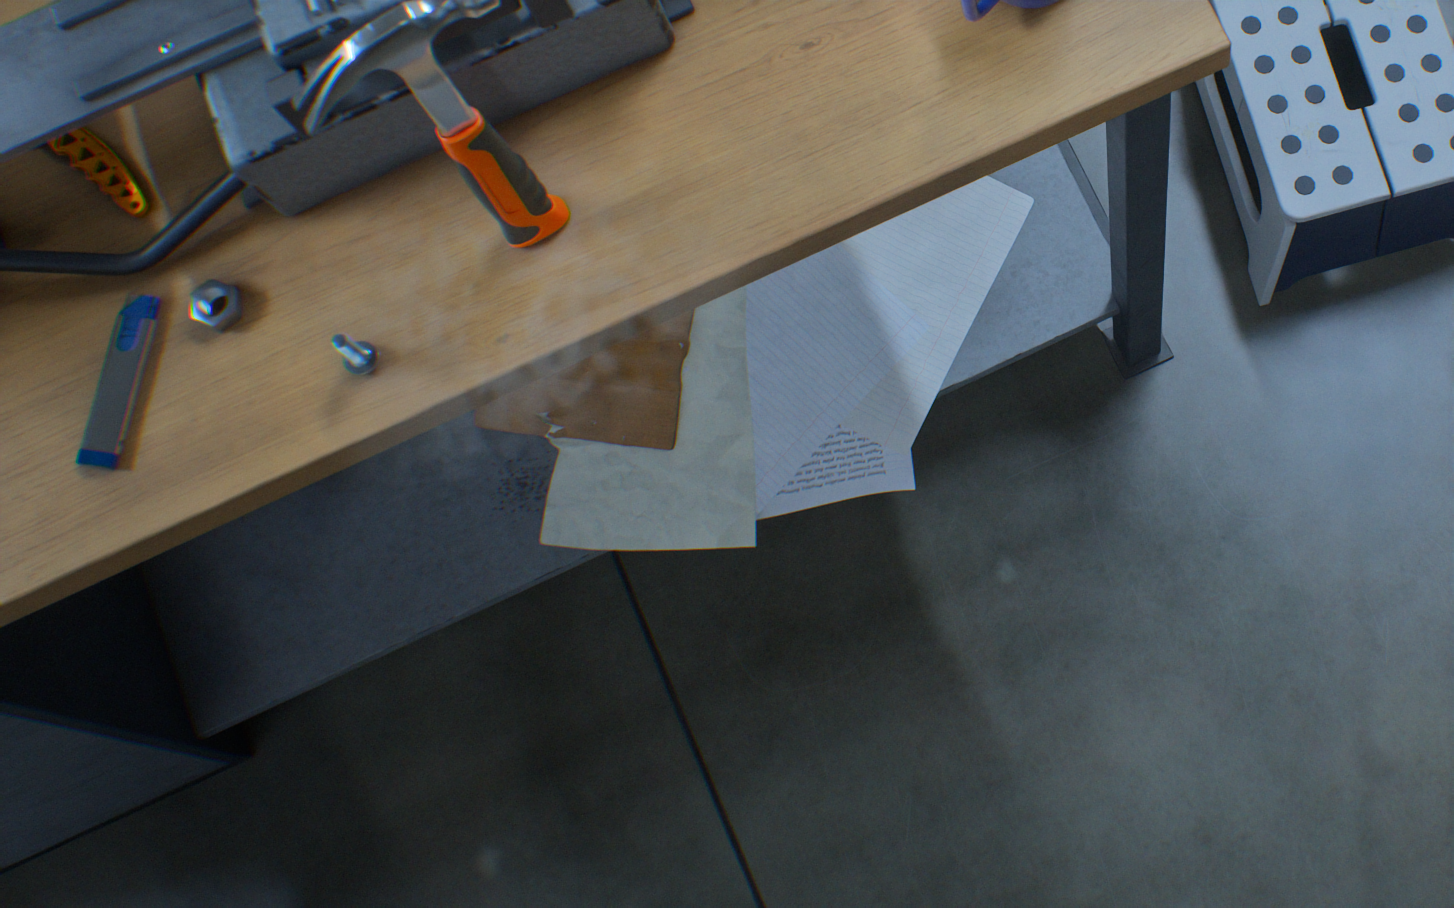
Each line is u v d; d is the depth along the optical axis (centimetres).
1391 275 231.5
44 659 174.1
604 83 146.8
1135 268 195.8
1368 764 214.1
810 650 218.5
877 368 210.5
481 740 215.7
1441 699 216.2
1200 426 226.1
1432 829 211.8
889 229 214.7
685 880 210.9
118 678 187.6
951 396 227.5
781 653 218.5
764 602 220.3
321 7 129.7
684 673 217.9
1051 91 146.2
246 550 205.4
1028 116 145.6
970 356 211.4
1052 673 217.5
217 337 140.9
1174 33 147.5
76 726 176.7
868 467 210.5
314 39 129.5
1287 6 218.4
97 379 140.0
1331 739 215.0
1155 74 146.5
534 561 204.8
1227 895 209.9
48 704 170.9
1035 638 218.7
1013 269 214.4
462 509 206.6
